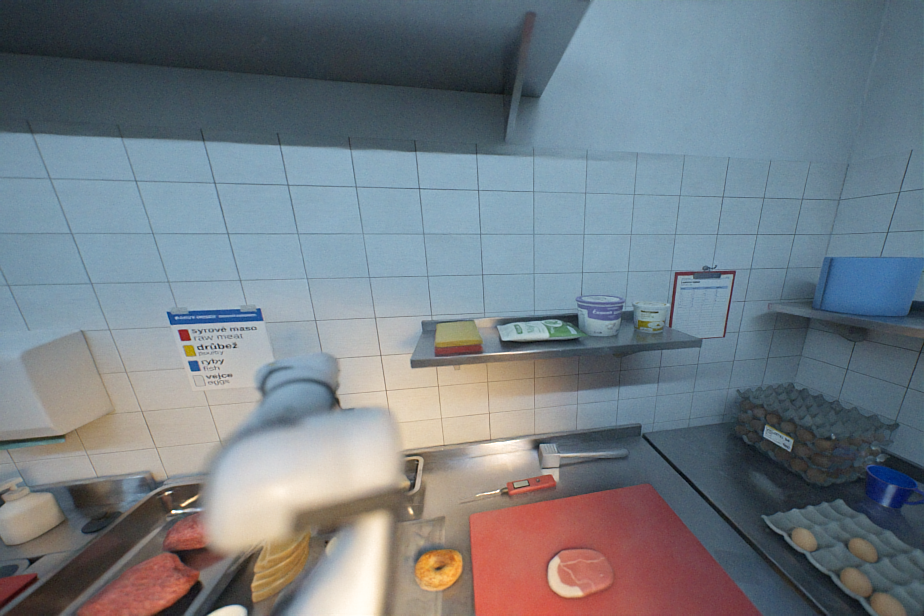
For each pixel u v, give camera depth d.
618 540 0.711
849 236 1.059
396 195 0.818
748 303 1.123
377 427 0.229
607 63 0.833
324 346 0.884
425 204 0.836
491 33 0.573
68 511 0.832
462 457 1.028
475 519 0.770
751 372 1.212
